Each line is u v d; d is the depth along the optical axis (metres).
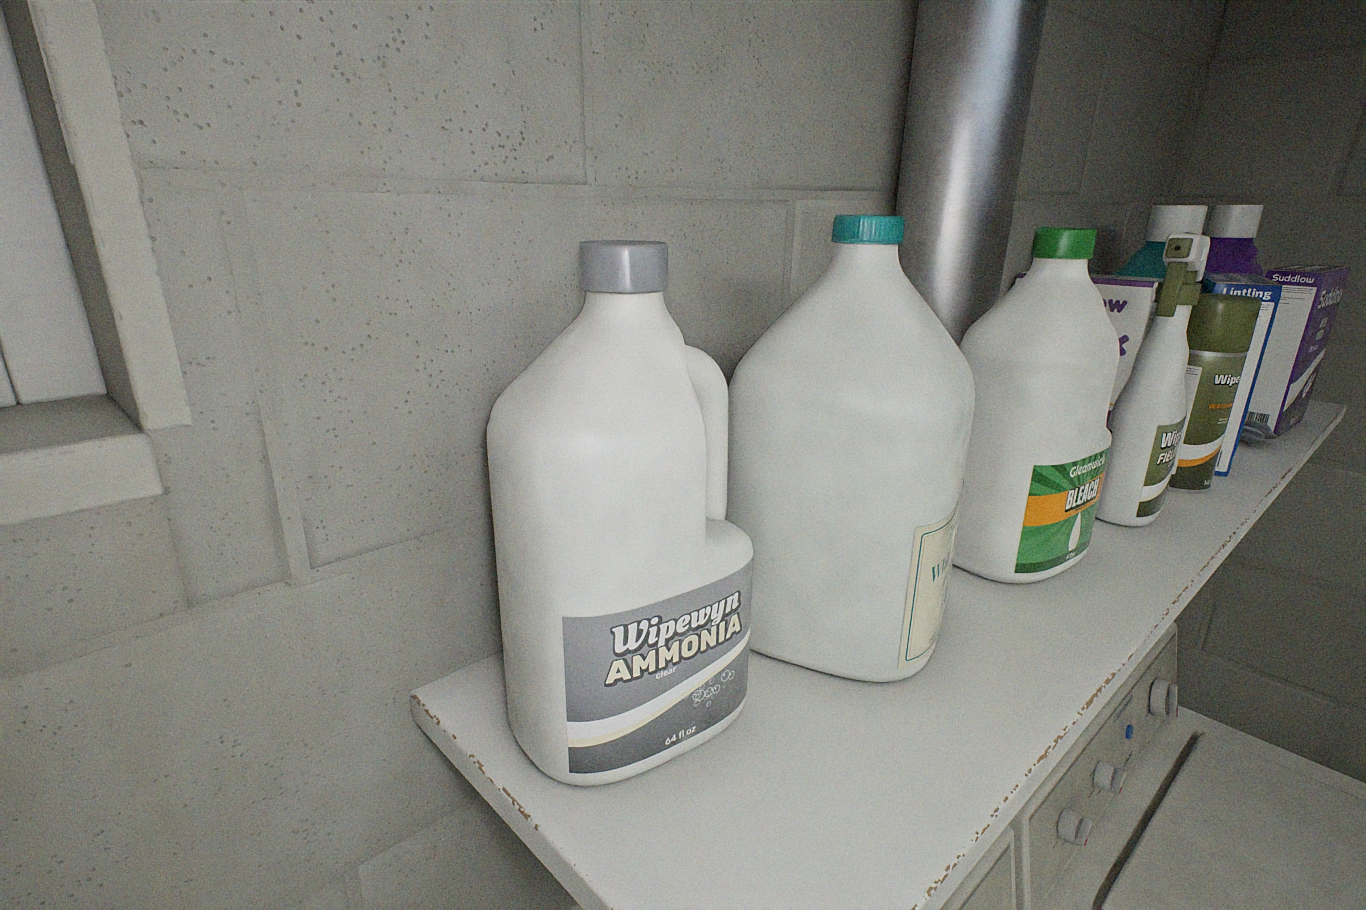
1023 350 0.549
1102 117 0.979
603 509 0.336
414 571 0.447
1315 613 1.283
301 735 0.424
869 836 0.365
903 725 0.442
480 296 0.431
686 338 0.555
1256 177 1.210
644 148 0.485
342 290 0.378
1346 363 1.182
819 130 0.600
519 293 0.448
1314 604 1.281
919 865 0.350
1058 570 0.614
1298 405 1.027
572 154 0.450
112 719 0.356
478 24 0.392
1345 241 1.152
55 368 0.383
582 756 0.379
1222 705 1.418
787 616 0.482
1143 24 0.992
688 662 0.391
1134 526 0.714
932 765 0.411
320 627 0.415
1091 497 0.613
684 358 0.359
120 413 0.367
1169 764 1.283
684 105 0.499
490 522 0.479
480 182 0.418
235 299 0.348
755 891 0.335
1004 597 0.587
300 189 0.357
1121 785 1.119
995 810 0.382
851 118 0.624
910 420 0.415
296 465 0.386
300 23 0.338
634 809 0.379
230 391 0.355
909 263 0.667
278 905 0.445
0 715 0.327
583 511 0.335
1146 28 1.003
